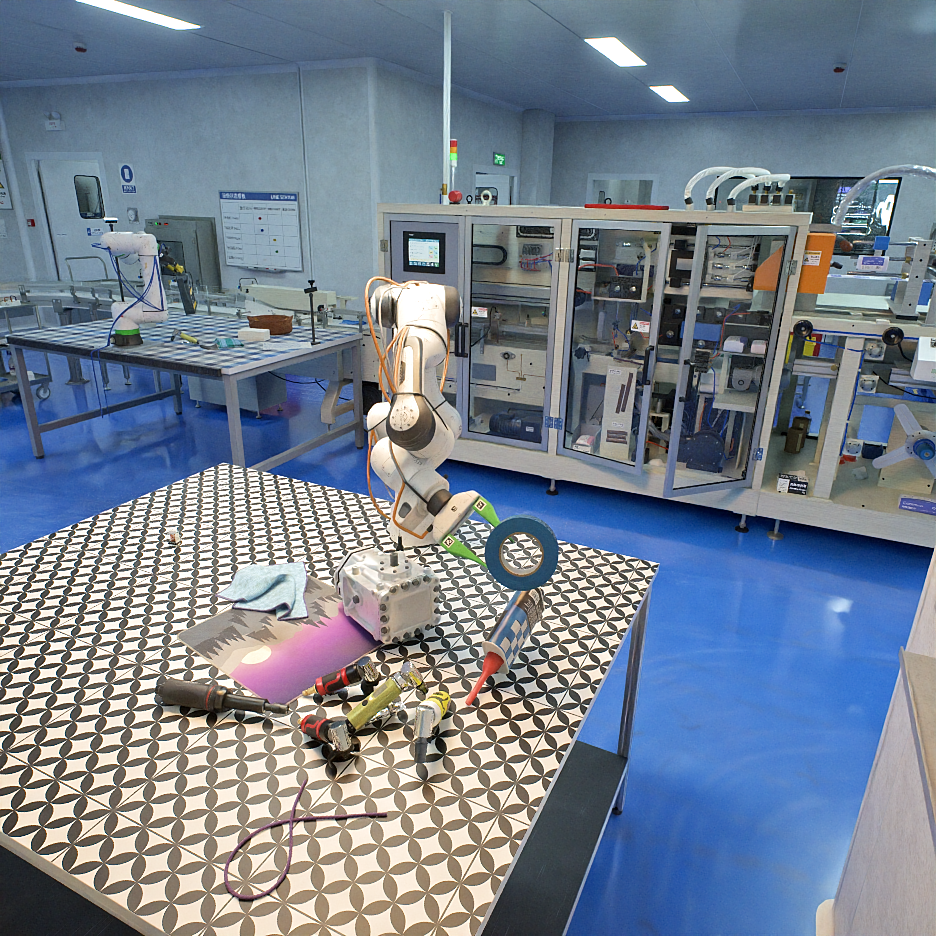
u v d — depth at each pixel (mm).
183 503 2143
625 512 4222
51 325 9534
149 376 7095
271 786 1124
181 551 1855
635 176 10219
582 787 1933
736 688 2701
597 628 1562
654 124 9903
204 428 5557
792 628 3096
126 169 8107
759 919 1830
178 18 5140
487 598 1669
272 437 5388
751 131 9434
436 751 1202
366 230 6984
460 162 8262
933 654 1331
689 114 9666
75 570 1750
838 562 3687
